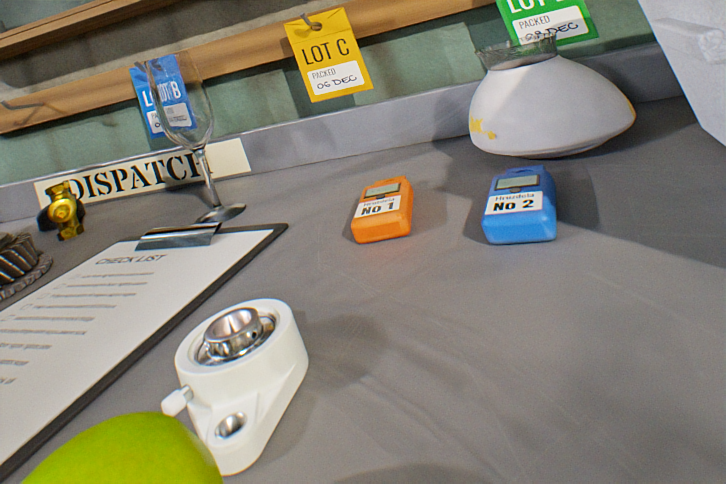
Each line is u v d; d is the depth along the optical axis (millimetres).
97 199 809
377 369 246
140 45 813
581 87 457
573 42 557
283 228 463
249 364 238
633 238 299
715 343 208
